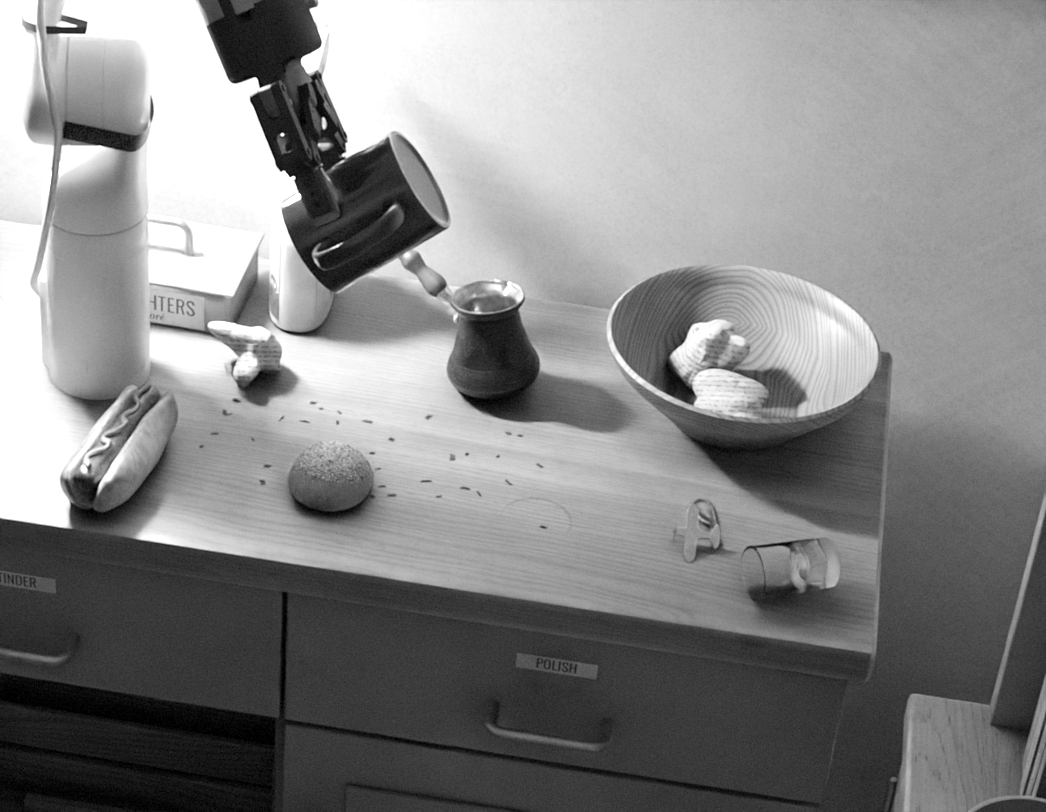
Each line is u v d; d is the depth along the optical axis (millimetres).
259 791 2785
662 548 2183
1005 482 2551
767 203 2387
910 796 1976
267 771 2762
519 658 2173
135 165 2125
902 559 2625
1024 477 2544
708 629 2110
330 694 2225
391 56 2337
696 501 2236
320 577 2124
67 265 2180
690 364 2324
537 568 2145
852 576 2179
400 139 1845
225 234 2402
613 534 2191
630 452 2284
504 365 2287
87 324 2213
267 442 2242
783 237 2408
